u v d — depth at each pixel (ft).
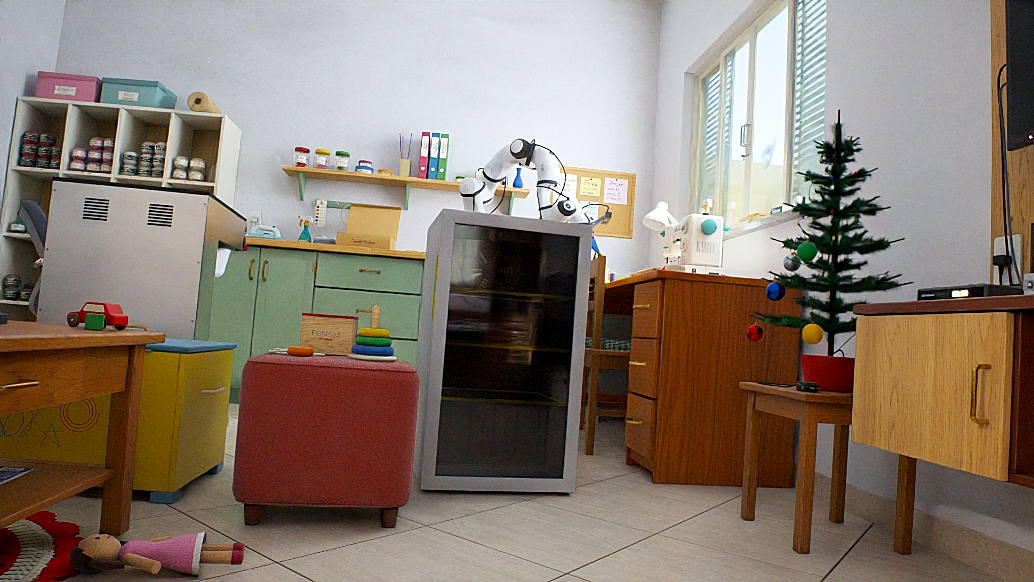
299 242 11.457
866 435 4.655
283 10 13.587
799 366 7.950
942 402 3.958
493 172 10.784
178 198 7.155
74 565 3.619
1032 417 3.487
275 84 13.485
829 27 7.816
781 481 7.705
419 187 13.629
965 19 5.620
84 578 3.649
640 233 14.266
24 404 3.218
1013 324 3.543
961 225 5.541
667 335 7.629
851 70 7.314
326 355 5.808
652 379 7.676
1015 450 3.469
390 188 13.660
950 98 5.761
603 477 7.671
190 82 13.274
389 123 13.731
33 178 12.456
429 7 13.971
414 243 13.659
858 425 4.756
